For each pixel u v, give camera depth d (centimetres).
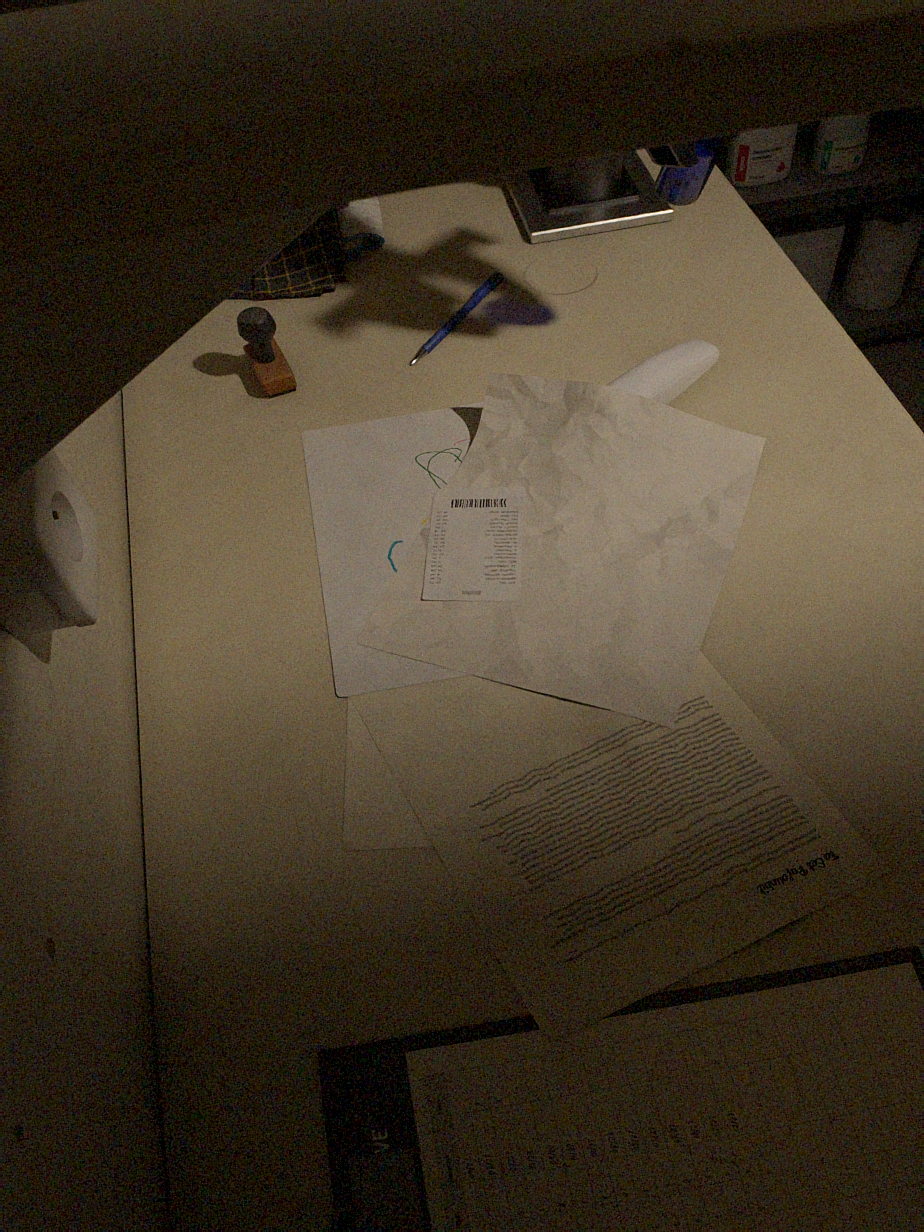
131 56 16.0
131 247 24.7
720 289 90.9
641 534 74.3
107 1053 48.7
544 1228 48.0
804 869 58.2
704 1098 51.0
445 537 75.6
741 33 14.8
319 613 72.6
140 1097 51.3
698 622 69.1
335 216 96.9
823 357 84.4
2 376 27.2
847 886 57.4
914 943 55.1
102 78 15.6
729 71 15.2
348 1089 52.9
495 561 73.7
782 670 66.4
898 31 15.1
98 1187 43.3
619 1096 51.4
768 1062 51.7
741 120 15.9
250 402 87.1
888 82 15.8
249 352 87.9
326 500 79.2
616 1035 53.3
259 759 65.7
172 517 79.6
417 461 81.0
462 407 84.4
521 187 101.5
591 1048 53.0
